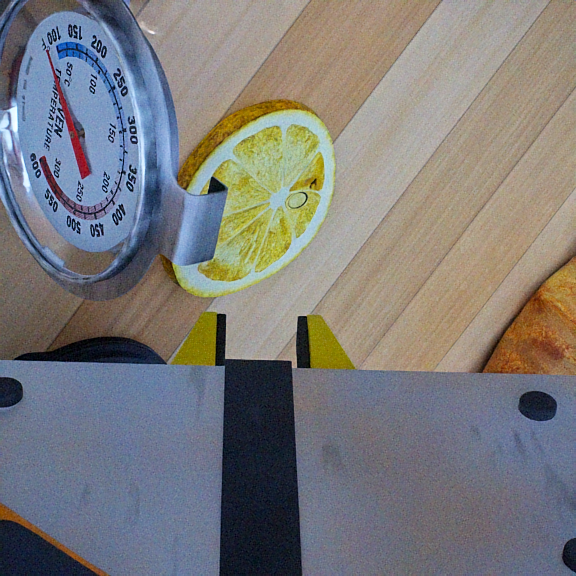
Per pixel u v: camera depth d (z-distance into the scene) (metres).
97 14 0.210
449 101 0.355
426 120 0.353
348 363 0.253
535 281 0.444
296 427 0.195
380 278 0.380
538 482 0.187
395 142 0.349
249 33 0.292
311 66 0.311
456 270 0.406
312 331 0.264
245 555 0.169
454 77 0.351
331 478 0.185
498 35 0.353
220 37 0.286
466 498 0.183
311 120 0.315
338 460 0.189
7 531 0.113
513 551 0.174
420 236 0.382
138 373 0.204
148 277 0.314
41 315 0.297
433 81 0.346
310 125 0.316
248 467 0.185
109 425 0.193
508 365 0.436
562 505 0.183
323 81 0.317
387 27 0.321
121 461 0.186
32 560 0.114
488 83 0.362
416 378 0.207
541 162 0.404
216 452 0.189
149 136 0.208
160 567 0.168
